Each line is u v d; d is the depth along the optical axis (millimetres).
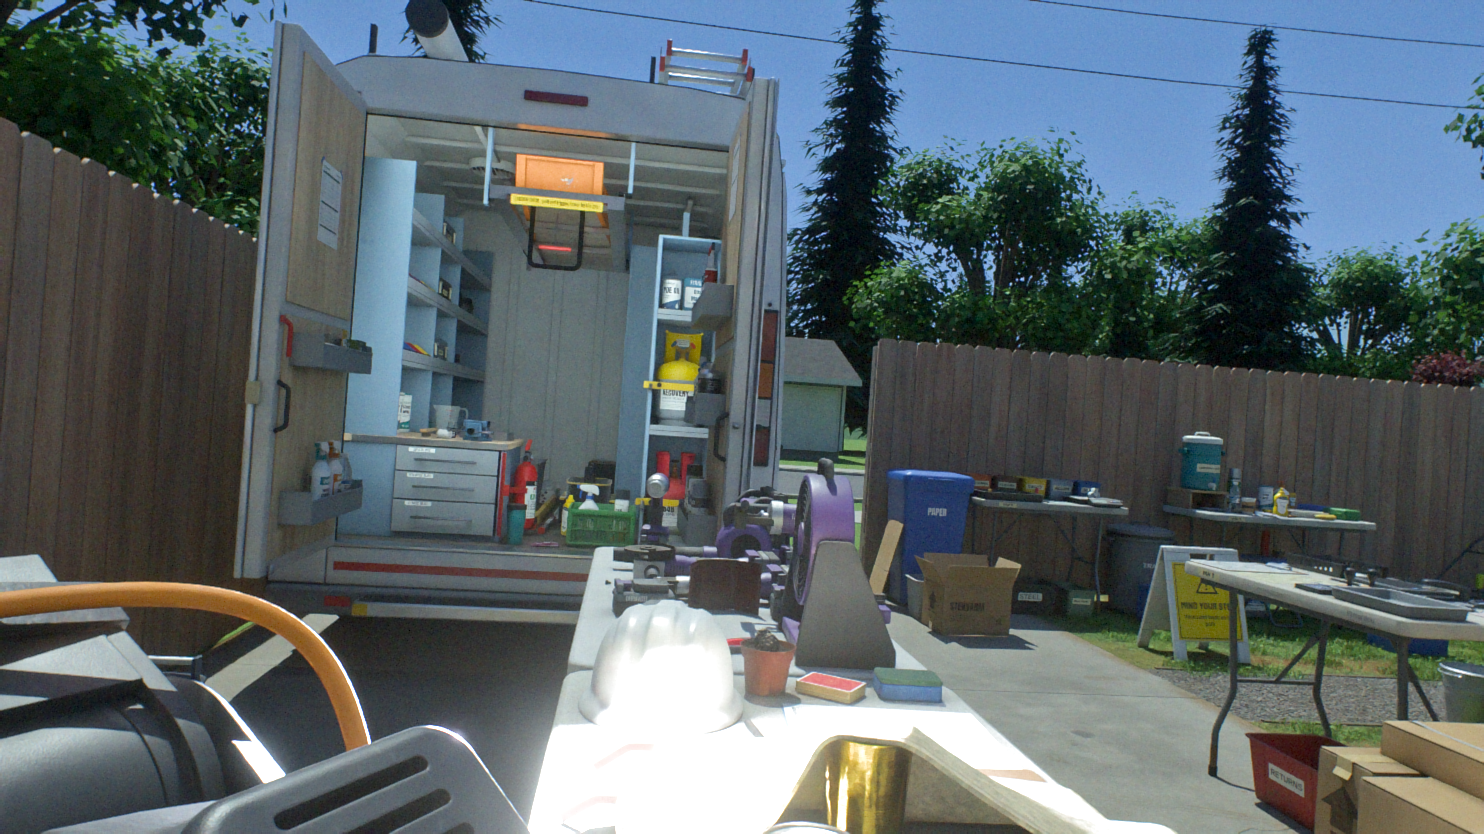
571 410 6440
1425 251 16435
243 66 19625
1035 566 6802
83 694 196
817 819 940
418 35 3890
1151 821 2859
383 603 3618
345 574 3773
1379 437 7138
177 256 3426
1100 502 6077
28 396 2634
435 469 4039
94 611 214
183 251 3468
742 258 3116
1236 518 6191
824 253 43584
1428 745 2173
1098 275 21233
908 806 855
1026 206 20673
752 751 1113
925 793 835
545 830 885
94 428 2973
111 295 3015
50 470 2759
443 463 4043
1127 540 6349
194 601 214
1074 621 5994
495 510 4253
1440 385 7203
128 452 3186
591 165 4164
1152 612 5305
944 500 6038
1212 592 5163
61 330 2763
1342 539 6407
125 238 3073
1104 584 6866
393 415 4019
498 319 6379
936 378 6710
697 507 3317
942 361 6715
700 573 1945
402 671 3867
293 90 2940
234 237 3894
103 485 3048
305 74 3000
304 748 2965
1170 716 4000
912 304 21627
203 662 3802
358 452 4013
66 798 178
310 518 3047
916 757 808
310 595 3709
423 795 154
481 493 4063
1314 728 3959
